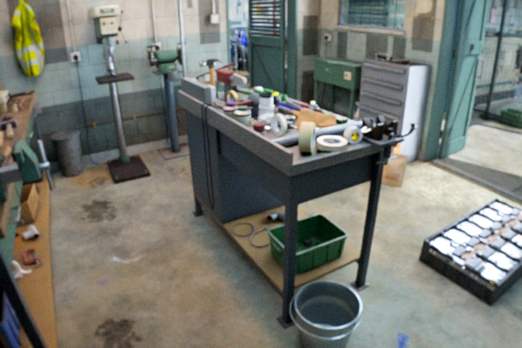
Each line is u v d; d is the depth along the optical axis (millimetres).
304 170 1346
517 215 2284
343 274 2039
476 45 3235
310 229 2032
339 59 4057
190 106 2138
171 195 2946
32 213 2199
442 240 2068
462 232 2134
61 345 1554
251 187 2204
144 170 3300
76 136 3195
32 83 3029
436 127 3365
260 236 2078
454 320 1666
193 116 2221
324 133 1545
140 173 3241
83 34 3106
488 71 5144
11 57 2854
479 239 2036
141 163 3452
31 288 1642
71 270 2066
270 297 1887
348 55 4081
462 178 3149
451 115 3359
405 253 2192
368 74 3458
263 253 1932
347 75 3701
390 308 1778
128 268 2101
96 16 2642
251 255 1918
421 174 3241
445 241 2060
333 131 1568
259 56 5005
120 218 2621
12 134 1603
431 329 1629
